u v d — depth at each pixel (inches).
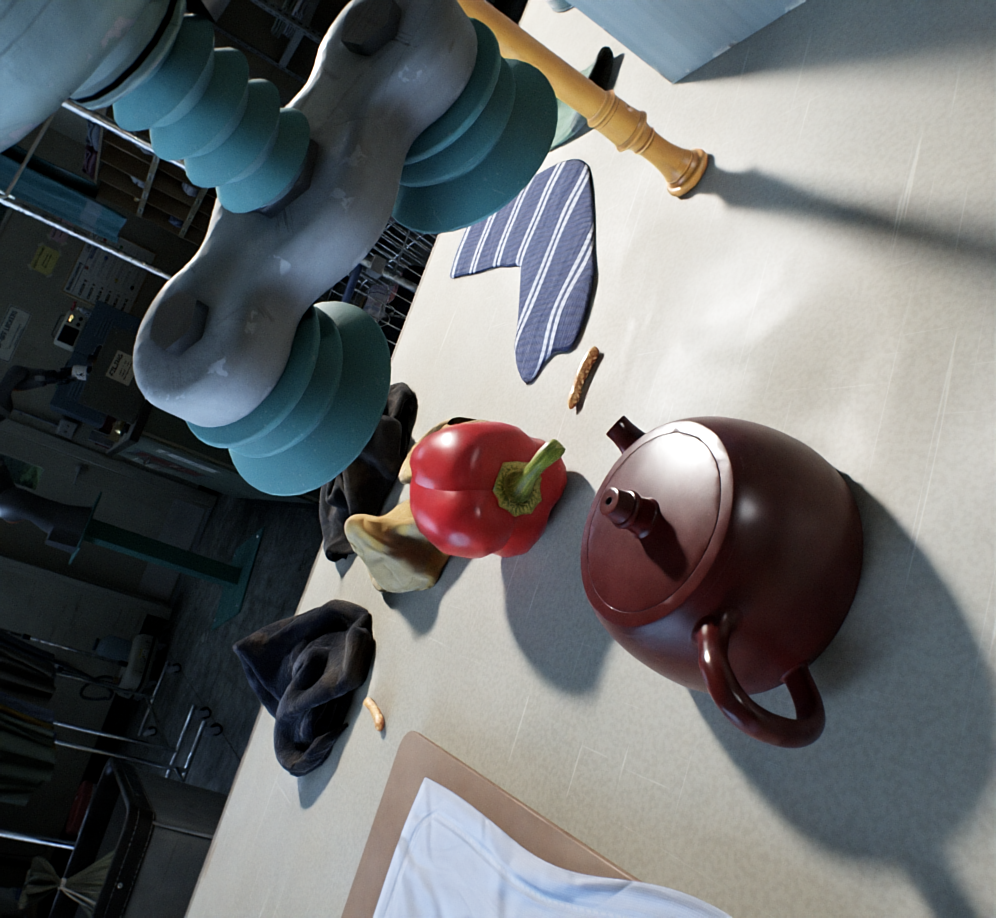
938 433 9.99
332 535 27.17
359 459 25.50
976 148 11.11
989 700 8.28
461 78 4.28
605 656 13.79
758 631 9.70
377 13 4.18
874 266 11.95
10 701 130.47
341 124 4.16
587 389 17.70
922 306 10.93
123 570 242.19
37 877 72.98
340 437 4.68
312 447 4.70
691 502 10.18
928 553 9.51
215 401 4.13
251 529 193.43
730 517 9.60
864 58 13.93
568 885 11.87
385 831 17.07
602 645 13.97
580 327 18.83
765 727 8.67
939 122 11.89
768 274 13.97
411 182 4.77
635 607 10.38
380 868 16.66
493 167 4.73
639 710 12.60
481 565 18.71
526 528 15.93
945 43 12.37
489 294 24.83
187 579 240.54
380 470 25.19
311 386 4.53
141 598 241.53
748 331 13.86
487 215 4.80
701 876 10.45
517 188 4.74
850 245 12.54
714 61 18.47
